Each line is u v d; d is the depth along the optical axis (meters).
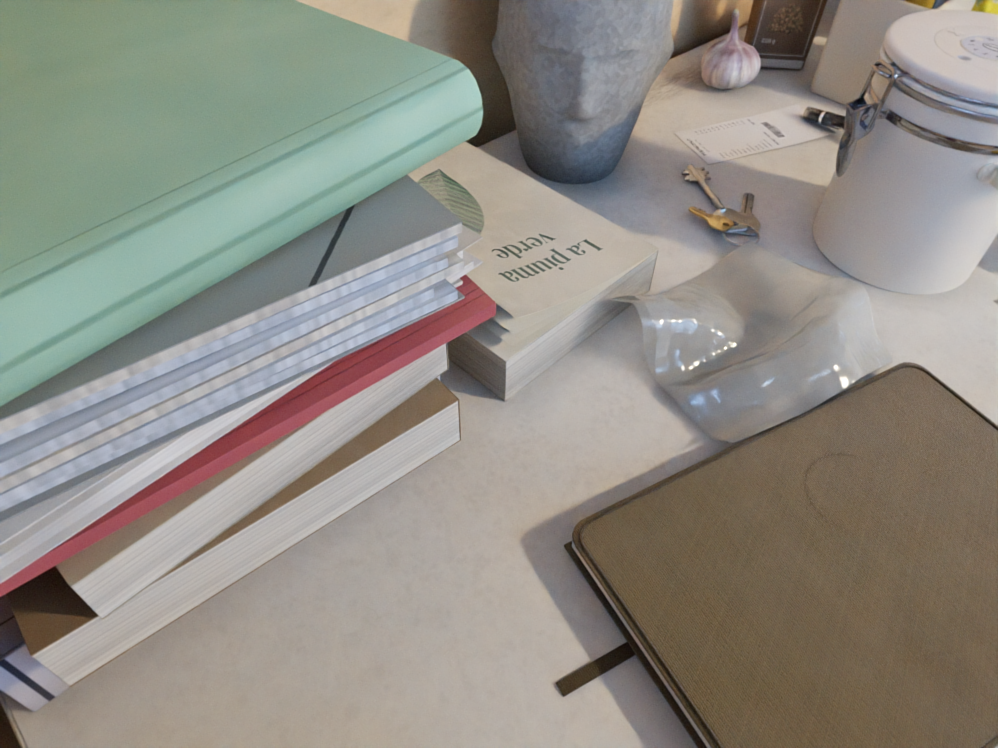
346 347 0.274
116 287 0.205
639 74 0.523
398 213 0.272
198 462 0.267
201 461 0.267
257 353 0.244
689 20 0.771
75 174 0.225
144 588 0.269
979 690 0.315
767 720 0.304
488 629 0.343
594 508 0.389
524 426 0.426
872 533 0.366
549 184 0.597
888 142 0.461
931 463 0.396
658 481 0.402
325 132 0.247
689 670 0.317
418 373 0.331
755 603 0.339
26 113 0.252
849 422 0.414
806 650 0.324
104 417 0.220
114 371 0.215
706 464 0.391
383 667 0.330
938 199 0.459
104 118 0.249
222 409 0.255
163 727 0.310
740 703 0.308
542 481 0.400
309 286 0.243
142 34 0.299
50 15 0.316
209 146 0.237
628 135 0.579
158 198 0.217
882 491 0.383
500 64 0.556
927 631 0.332
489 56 0.603
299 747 0.306
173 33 0.300
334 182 0.249
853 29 0.659
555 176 0.592
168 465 0.257
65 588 0.269
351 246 0.258
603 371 0.457
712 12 0.792
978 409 0.445
